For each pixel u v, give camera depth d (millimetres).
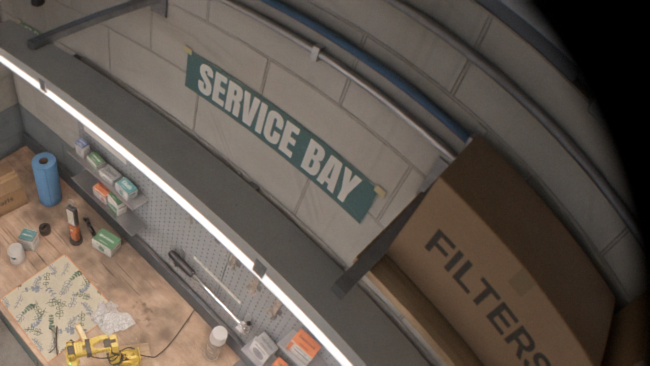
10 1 1617
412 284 684
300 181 1118
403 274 692
